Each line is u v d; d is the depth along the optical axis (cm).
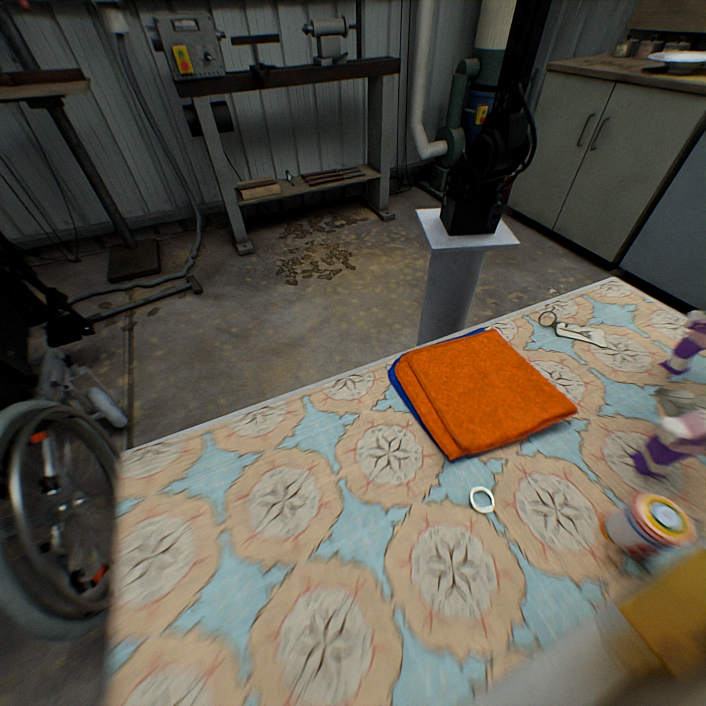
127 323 190.6
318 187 235.2
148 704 25.2
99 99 199.6
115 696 25.7
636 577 30.0
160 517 34.0
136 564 31.2
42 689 91.3
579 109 193.4
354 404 43.0
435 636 27.6
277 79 192.1
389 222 264.6
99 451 115.0
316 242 246.7
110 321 192.1
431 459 37.6
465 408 40.5
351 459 38.1
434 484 35.8
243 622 28.6
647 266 186.8
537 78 267.8
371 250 237.1
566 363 46.8
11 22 158.2
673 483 35.5
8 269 110.6
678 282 176.5
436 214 77.0
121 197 233.9
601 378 44.9
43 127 198.2
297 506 34.8
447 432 38.8
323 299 200.8
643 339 49.5
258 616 28.8
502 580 30.0
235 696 25.7
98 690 90.7
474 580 30.1
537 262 220.9
